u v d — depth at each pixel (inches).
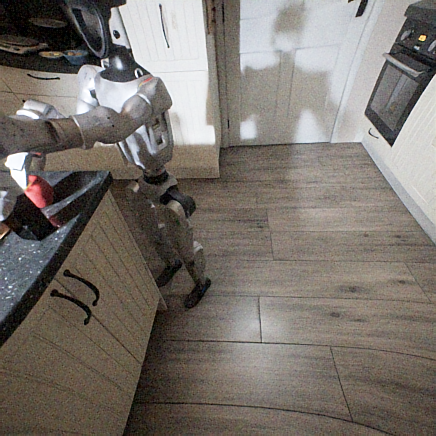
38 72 66.24
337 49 79.69
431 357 47.11
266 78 85.39
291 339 49.26
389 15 75.09
